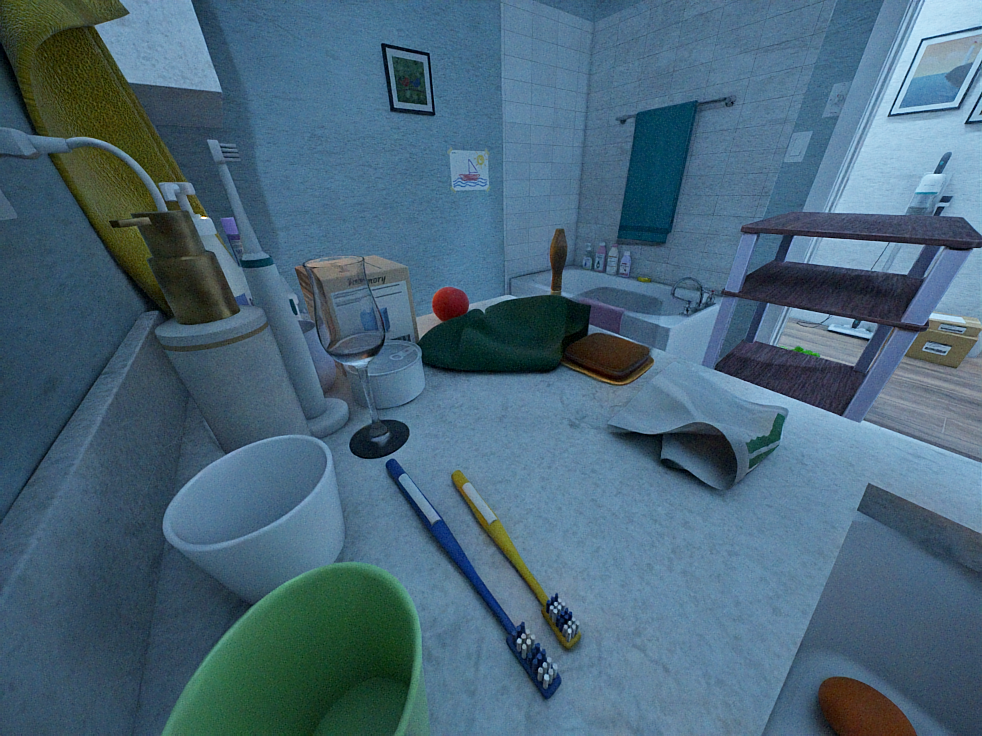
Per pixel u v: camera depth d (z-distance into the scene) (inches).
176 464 11.41
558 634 6.84
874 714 9.16
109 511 7.32
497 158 78.34
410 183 68.72
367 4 54.35
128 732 5.74
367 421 13.52
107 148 8.63
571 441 12.24
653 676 6.39
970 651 9.44
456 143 71.32
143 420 10.31
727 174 68.08
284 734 5.12
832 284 38.62
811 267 46.10
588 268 101.11
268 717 4.85
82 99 14.16
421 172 69.22
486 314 19.83
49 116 13.03
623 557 8.42
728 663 6.54
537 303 20.12
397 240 71.46
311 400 12.30
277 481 8.93
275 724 4.97
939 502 9.65
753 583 7.82
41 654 4.82
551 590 7.77
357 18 54.25
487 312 20.46
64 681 5.00
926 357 84.02
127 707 5.90
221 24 46.00
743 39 60.13
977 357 85.45
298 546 6.97
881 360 30.08
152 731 5.87
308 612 5.14
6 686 4.26
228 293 8.03
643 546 8.67
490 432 12.77
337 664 5.82
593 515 9.50
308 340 13.90
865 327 99.02
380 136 62.38
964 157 77.76
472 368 16.37
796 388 43.53
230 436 8.69
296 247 60.94
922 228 29.87
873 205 90.96
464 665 6.59
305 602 5.05
